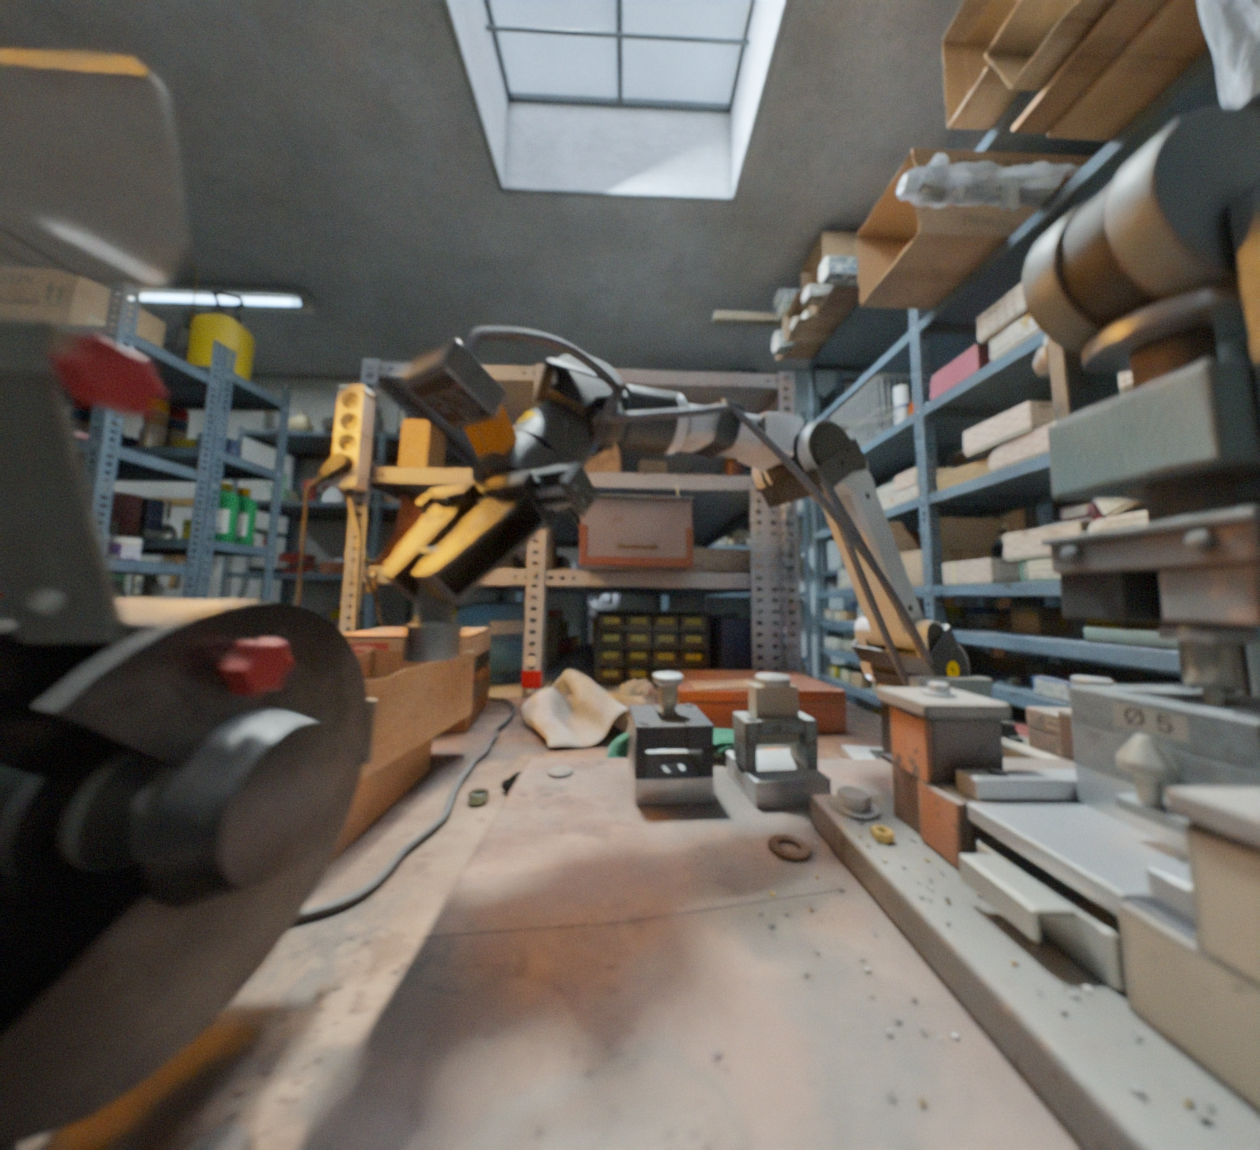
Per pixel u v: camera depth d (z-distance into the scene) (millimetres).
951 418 1507
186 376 1447
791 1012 143
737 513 1283
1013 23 831
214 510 1457
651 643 1025
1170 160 161
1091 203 191
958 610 1543
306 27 1275
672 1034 135
